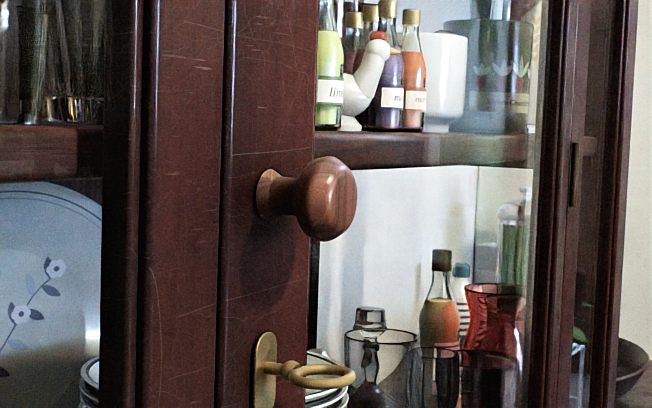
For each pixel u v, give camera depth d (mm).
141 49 346
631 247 1707
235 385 402
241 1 388
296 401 434
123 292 350
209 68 375
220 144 385
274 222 413
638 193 1697
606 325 1000
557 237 776
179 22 357
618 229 998
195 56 367
